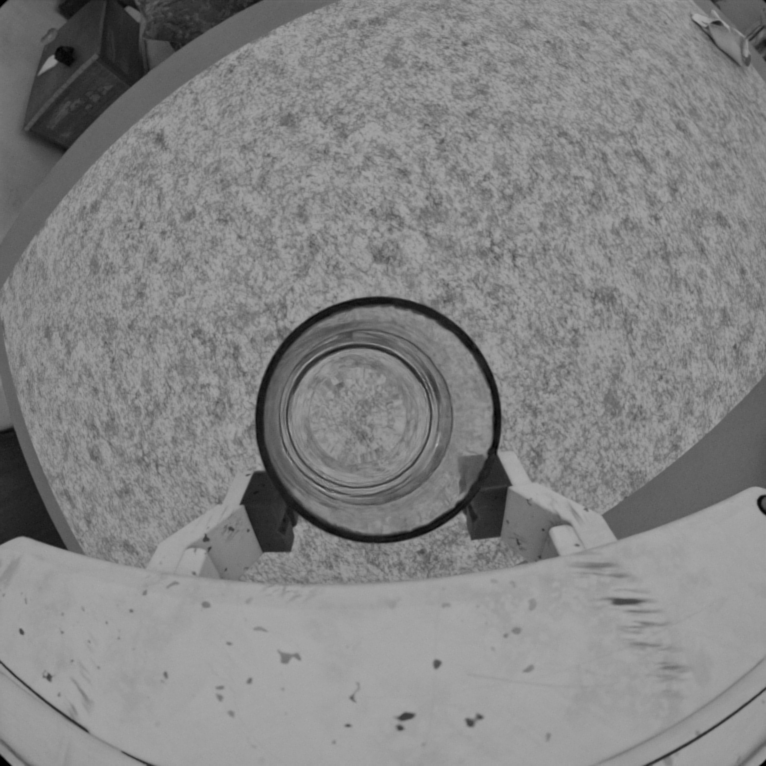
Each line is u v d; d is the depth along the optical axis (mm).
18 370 382
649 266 303
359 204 324
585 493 327
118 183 343
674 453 315
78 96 800
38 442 386
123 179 342
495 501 88
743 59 211
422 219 320
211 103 326
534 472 330
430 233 321
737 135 263
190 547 71
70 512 389
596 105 290
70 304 361
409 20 298
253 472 99
